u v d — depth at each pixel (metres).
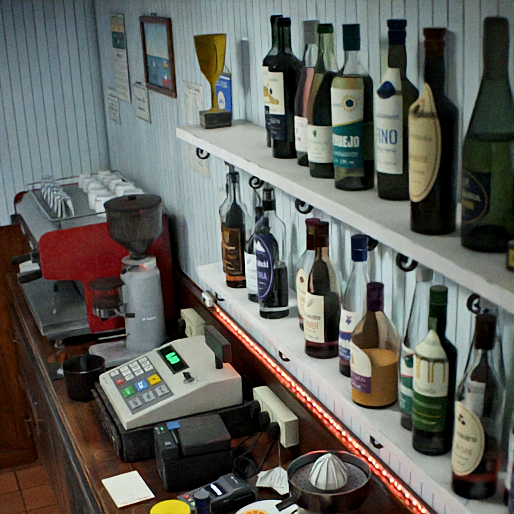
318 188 1.600
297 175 1.703
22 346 3.891
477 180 1.183
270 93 1.802
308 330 1.869
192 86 2.697
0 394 4.343
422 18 1.448
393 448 1.553
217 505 2.225
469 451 1.340
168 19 2.758
